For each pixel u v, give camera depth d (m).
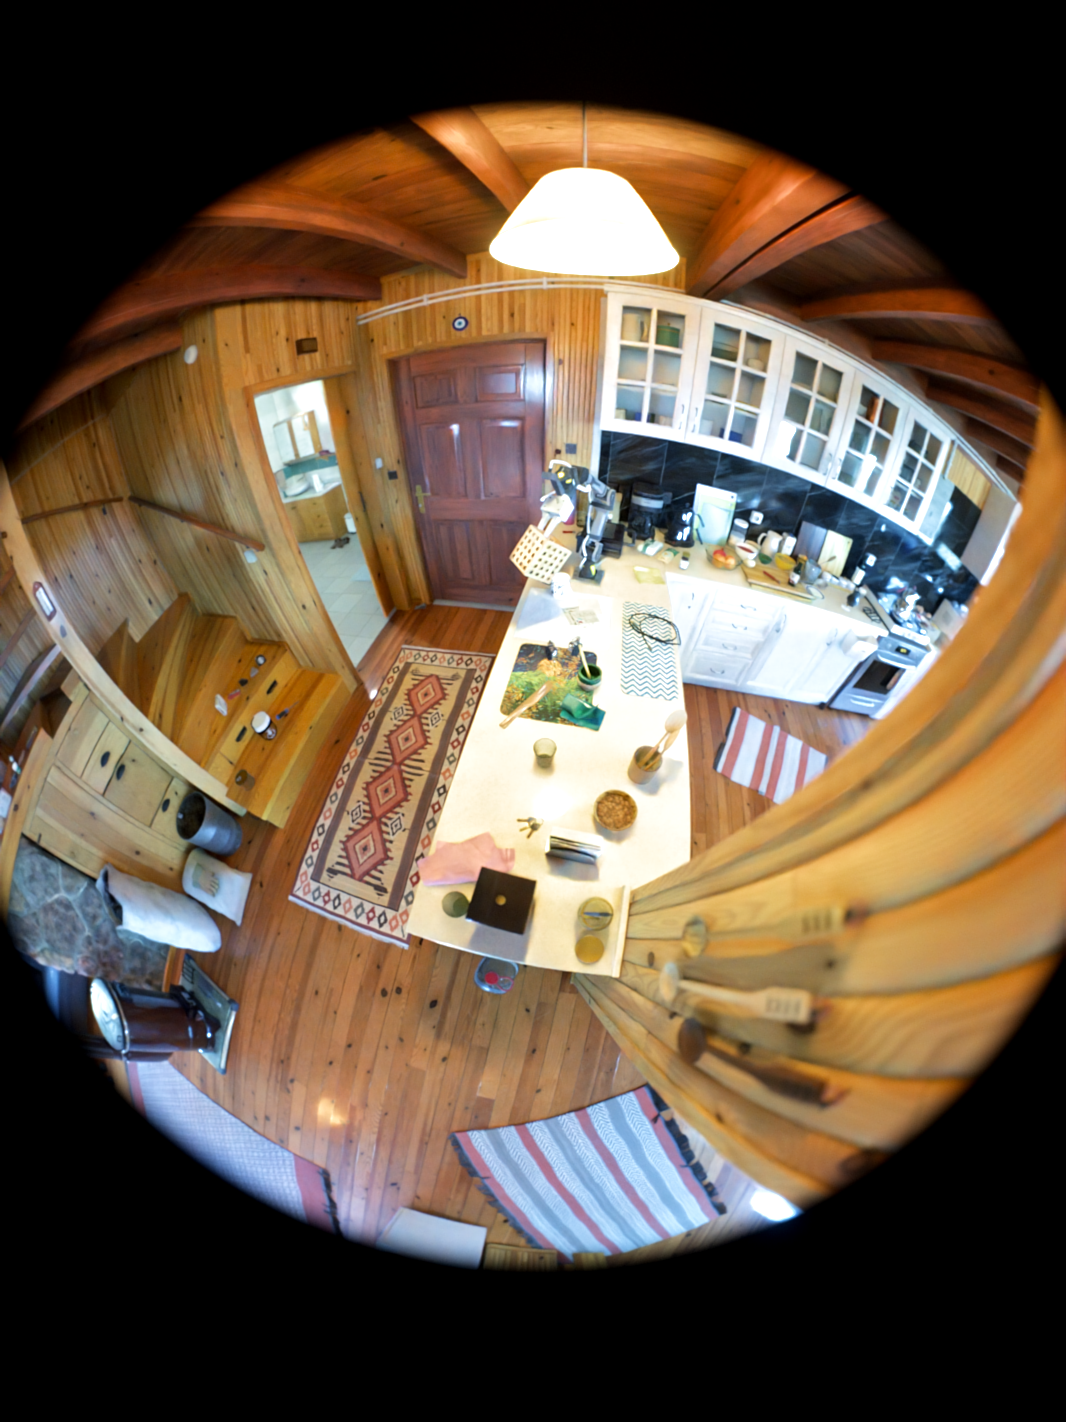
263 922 1.205
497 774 0.954
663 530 2.037
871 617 1.580
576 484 1.077
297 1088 0.562
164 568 1.531
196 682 1.437
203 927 0.960
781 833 0.240
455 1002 1.112
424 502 2.251
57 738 0.413
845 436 0.994
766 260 0.295
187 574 1.555
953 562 1.309
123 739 0.870
